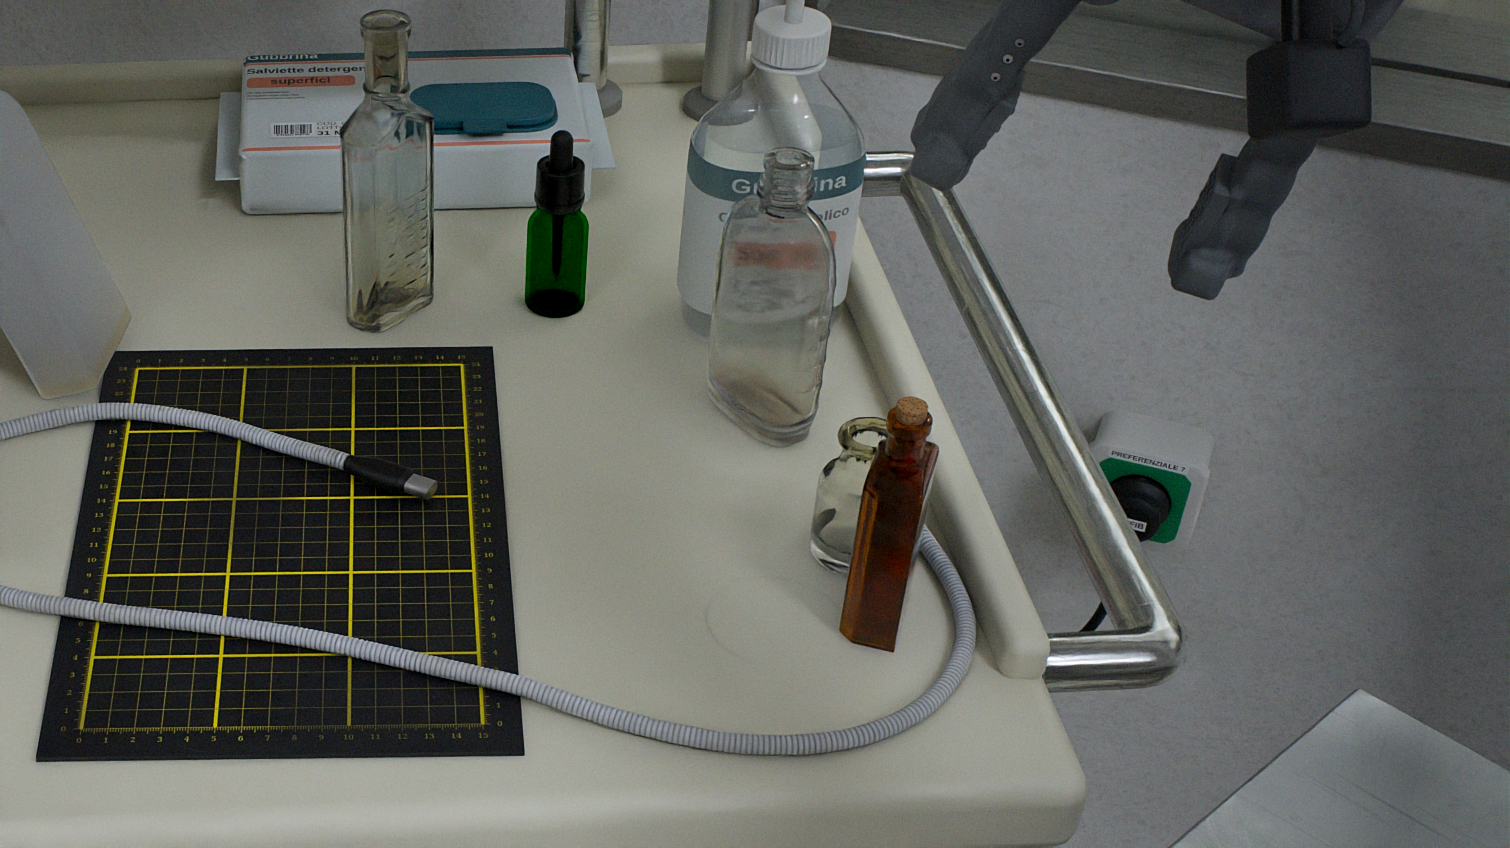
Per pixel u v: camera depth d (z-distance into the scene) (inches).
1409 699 55.82
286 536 34.35
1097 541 34.92
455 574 33.55
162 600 33.12
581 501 35.18
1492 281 48.31
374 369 38.09
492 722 30.89
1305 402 52.05
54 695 31.44
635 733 30.71
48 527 34.78
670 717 31.10
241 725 30.90
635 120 45.68
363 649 31.78
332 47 58.06
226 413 37.07
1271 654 56.81
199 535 34.39
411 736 30.68
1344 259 49.48
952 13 51.65
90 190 43.53
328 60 44.53
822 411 37.13
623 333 39.14
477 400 37.30
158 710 31.16
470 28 55.84
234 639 32.38
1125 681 32.77
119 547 34.17
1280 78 21.59
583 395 37.59
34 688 31.73
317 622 32.67
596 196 43.12
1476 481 51.37
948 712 31.12
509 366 38.33
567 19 44.90
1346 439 52.17
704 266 37.76
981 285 40.93
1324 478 53.05
